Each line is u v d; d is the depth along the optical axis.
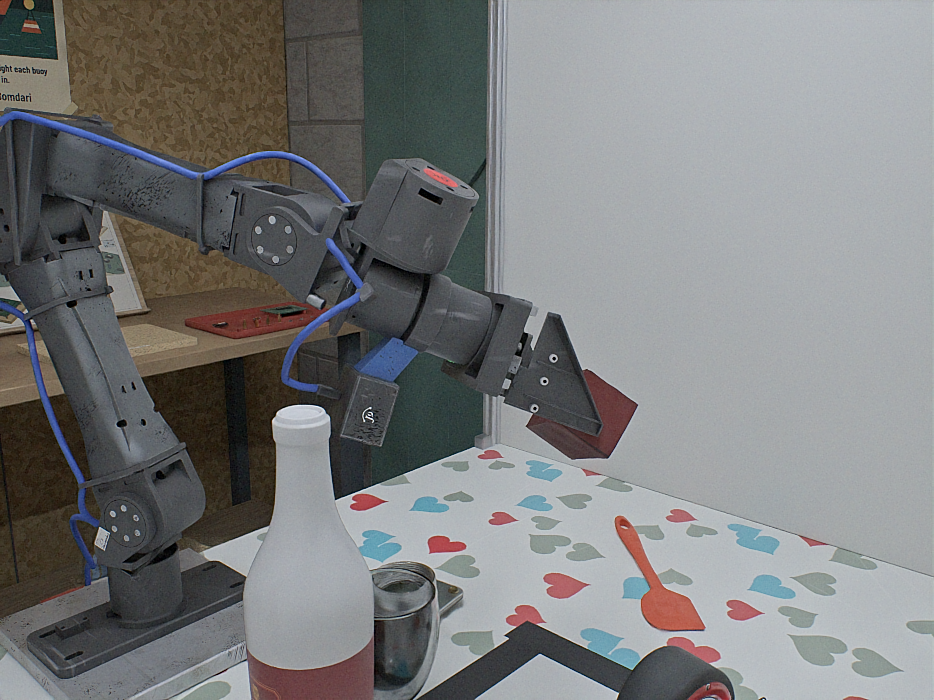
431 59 2.003
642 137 1.037
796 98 0.907
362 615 0.524
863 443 0.922
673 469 1.087
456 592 0.831
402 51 2.060
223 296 2.252
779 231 0.944
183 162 0.664
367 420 0.600
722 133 0.968
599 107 1.069
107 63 2.038
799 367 0.955
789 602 0.845
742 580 0.886
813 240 0.921
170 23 2.140
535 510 1.050
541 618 0.812
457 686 0.709
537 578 0.887
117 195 0.652
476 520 1.021
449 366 0.678
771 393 0.982
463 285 2.036
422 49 2.016
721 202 0.983
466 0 1.906
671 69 0.996
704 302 1.019
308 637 0.503
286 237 0.600
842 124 0.881
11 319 1.794
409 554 0.936
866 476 0.926
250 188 0.611
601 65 1.057
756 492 1.016
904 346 0.877
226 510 2.393
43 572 2.119
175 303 2.150
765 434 0.995
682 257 1.028
